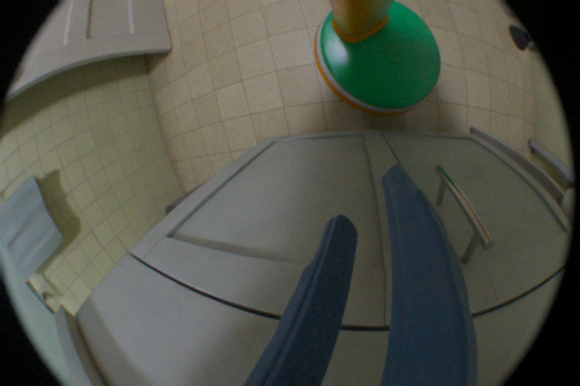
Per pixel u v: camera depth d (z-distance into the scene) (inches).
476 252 4.14
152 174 36.64
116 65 22.13
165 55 27.26
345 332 3.92
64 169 16.03
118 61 22.20
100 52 12.24
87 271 19.00
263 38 22.11
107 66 20.07
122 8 11.82
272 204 11.17
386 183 2.82
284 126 28.97
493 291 2.52
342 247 3.28
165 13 21.34
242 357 3.69
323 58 16.46
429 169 10.24
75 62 8.74
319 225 8.69
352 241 3.54
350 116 24.85
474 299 2.84
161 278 6.68
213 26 22.31
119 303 5.21
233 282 6.27
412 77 13.80
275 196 11.94
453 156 11.78
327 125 26.71
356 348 3.40
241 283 6.18
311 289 2.39
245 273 6.58
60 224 14.93
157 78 30.73
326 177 12.85
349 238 3.60
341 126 26.07
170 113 34.52
